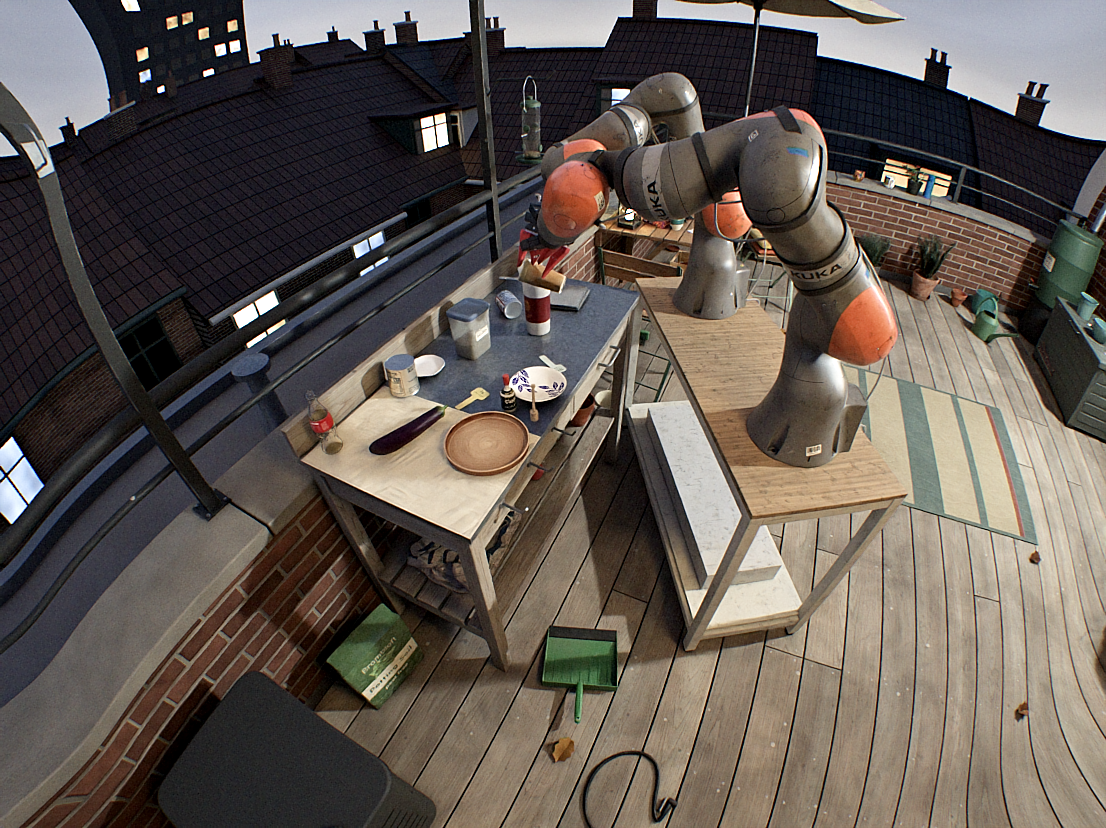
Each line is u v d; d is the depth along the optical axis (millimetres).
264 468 1193
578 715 1349
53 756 565
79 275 651
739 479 1078
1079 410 2157
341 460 1074
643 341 3013
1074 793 955
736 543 1088
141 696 778
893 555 1770
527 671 1517
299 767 773
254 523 1055
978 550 1734
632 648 1588
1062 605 1433
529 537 1579
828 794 1139
